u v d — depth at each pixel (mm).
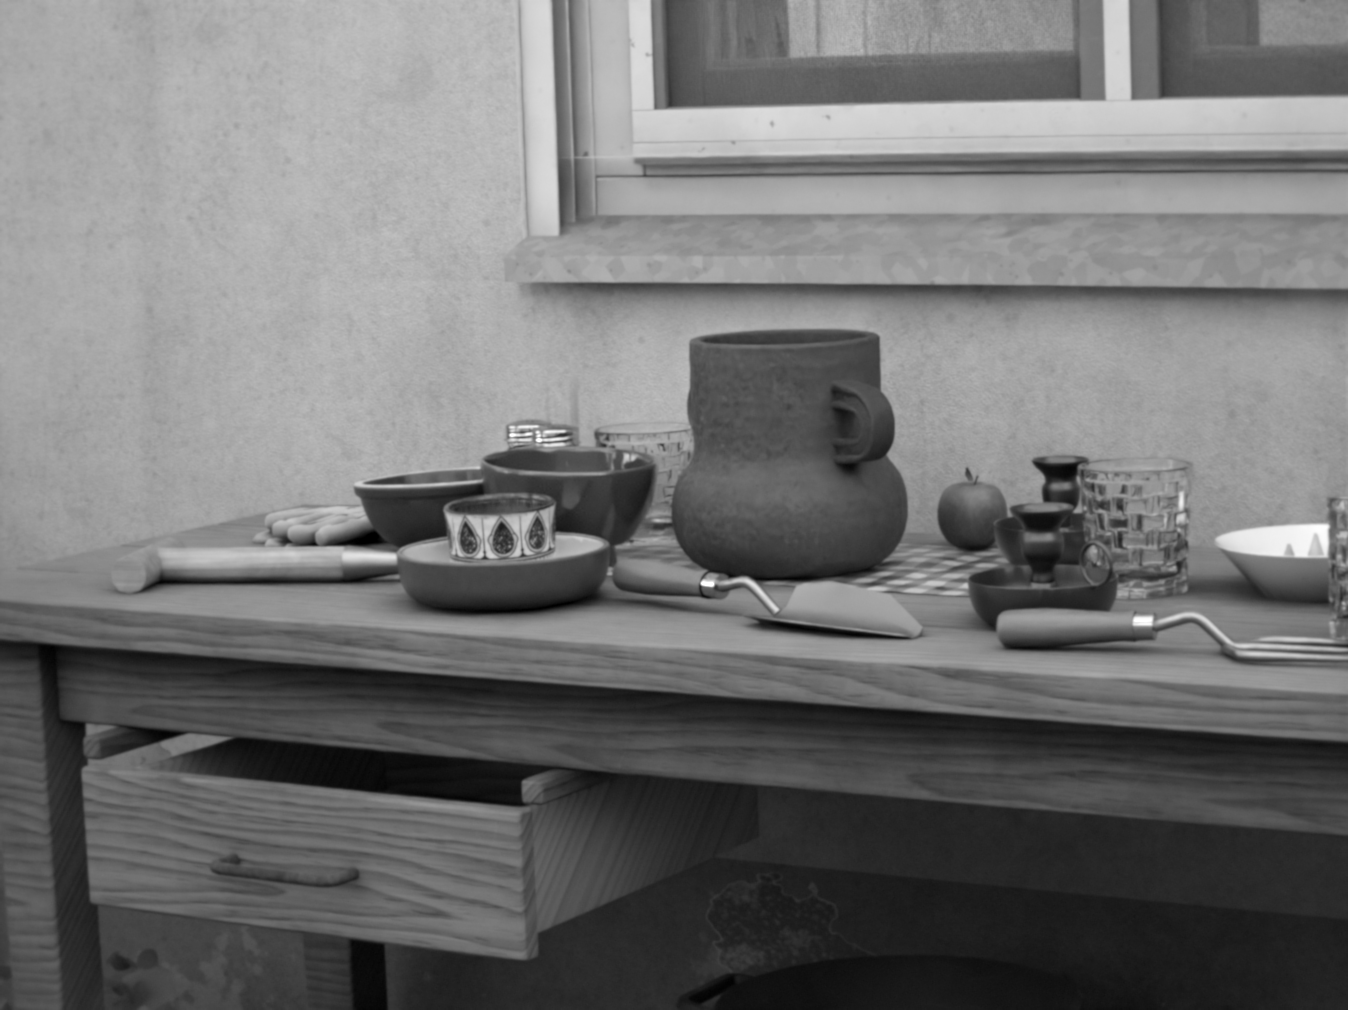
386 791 3165
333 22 3336
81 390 3563
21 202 3571
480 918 2651
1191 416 2936
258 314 3430
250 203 3417
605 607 2702
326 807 2713
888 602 2561
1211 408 2925
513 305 3273
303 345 3407
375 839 2692
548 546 2751
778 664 2470
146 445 3527
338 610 2732
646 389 3211
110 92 3490
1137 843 3016
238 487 3473
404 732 2733
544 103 3233
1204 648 2430
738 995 2916
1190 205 2963
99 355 3544
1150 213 2983
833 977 2986
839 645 2496
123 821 2824
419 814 2667
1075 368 2985
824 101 3122
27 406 3604
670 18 3192
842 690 2446
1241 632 2489
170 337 3492
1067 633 2430
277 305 3417
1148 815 2412
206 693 2832
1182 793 2396
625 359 3218
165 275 3485
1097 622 2423
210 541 3150
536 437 3078
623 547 3010
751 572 2795
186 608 2767
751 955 3235
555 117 3232
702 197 3210
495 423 3302
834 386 2772
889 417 2746
